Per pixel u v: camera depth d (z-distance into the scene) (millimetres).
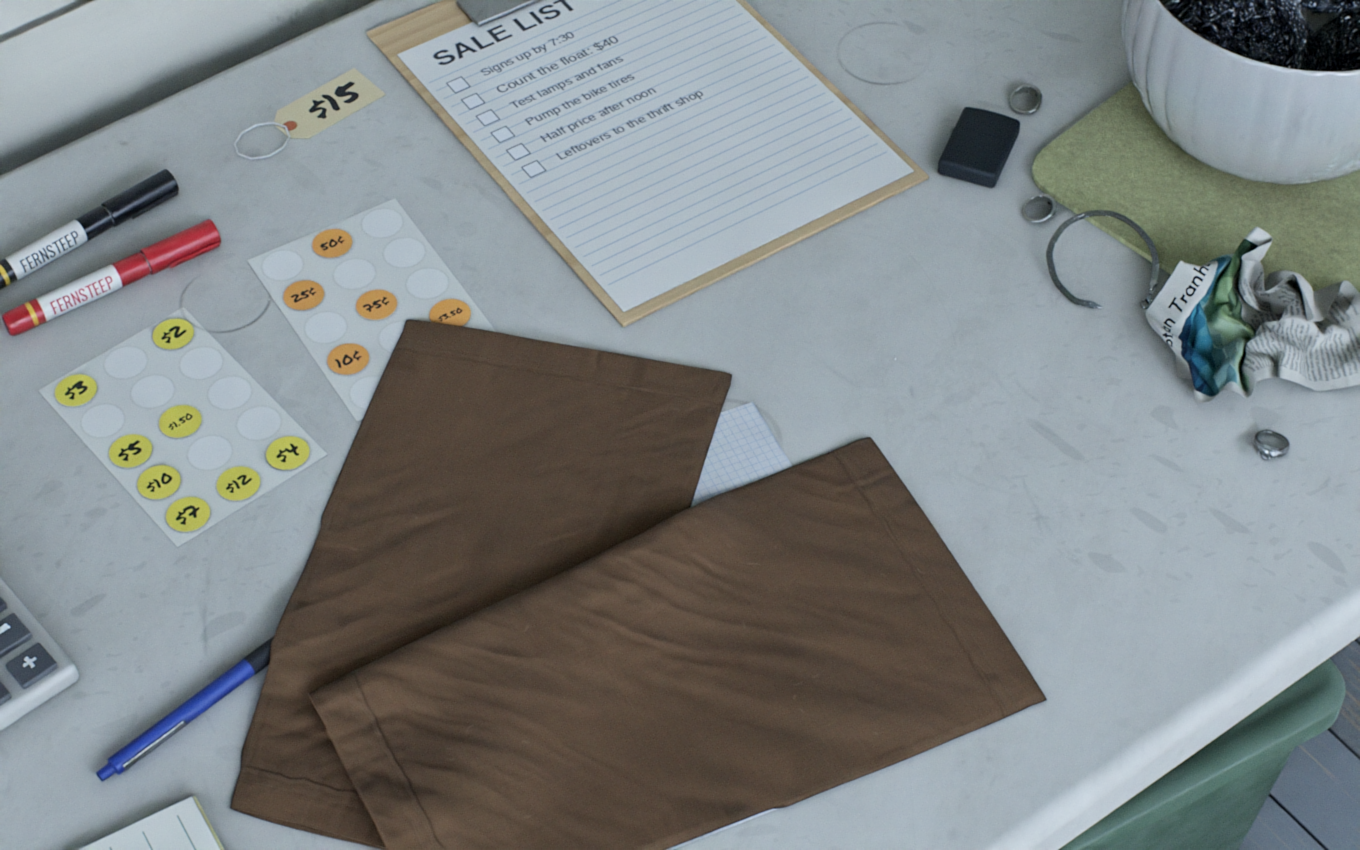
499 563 1341
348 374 1434
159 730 1263
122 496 1377
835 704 1278
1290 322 1432
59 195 1537
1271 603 1322
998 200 1525
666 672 1292
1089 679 1291
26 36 1553
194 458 1395
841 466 1383
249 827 1236
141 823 1230
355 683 1276
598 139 1559
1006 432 1403
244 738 1271
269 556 1349
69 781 1255
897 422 1408
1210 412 1411
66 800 1247
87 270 1493
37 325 1459
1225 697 1287
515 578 1334
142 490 1379
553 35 1625
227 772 1258
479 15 1633
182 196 1535
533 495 1372
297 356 1445
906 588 1328
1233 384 1399
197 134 1572
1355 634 1343
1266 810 2087
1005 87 1594
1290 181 1501
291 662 1293
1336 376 1422
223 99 1593
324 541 1352
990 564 1341
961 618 1314
